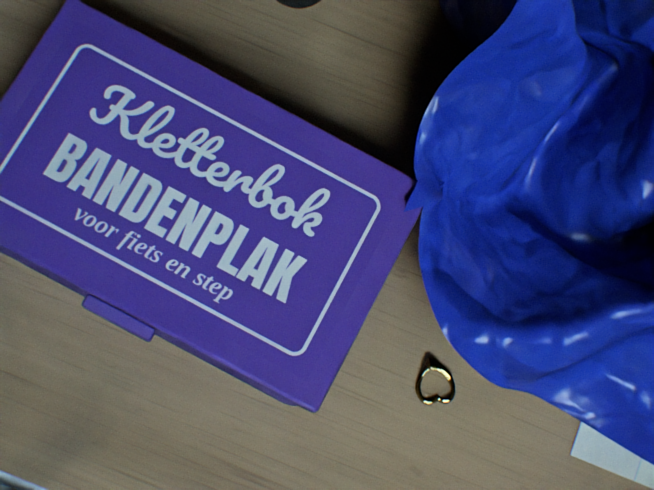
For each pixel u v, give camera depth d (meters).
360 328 0.333
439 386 0.366
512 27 0.311
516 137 0.350
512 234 0.369
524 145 0.354
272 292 0.331
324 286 0.333
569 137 0.376
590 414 0.366
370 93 0.388
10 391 0.349
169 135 0.339
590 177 0.363
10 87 0.337
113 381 0.354
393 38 0.394
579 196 0.366
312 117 0.383
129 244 0.330
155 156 0.337
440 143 0.349
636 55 0.359
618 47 0.363
